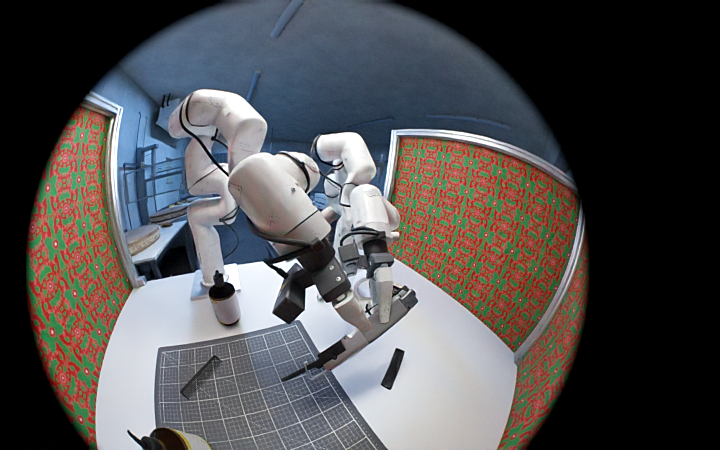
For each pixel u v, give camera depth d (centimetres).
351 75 99.5
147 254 74.2
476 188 39.4
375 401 26.4
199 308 45.9
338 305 16.9
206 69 59.3
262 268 71.5
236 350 35.6
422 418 20.1
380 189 463.1
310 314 50.2
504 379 17.3
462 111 72.2
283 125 336.7
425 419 19.6
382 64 61.2
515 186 19.9
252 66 80.2
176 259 234.8
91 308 16.7
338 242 75.7
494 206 33.6
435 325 46.4
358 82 112.9
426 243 73.2
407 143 63.9
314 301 55.8
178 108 14.2
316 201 217.4
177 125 17.0
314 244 16.1
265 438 18.5
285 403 25.9
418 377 30.2
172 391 21.1
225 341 37.3
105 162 15.8
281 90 153.5
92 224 18.0
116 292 32.4
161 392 19.5
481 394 18.3
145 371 21.8
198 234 44.0
